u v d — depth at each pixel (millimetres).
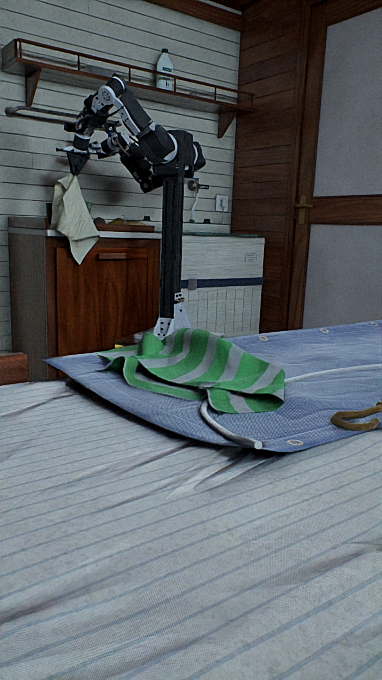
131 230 2269
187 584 285
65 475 407
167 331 2040
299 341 900
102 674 223
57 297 2136
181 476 410
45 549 312
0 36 2276
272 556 311
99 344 2291
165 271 2053
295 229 2785
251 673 227
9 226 2419
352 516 358
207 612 263
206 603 270
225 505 367
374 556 306
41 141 2456
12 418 537
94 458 439
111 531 332
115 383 618
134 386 614
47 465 424
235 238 2684
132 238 2304
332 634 253
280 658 237
